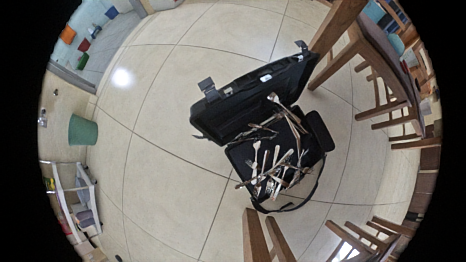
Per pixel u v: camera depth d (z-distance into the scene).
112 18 0.836
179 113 0.554
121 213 0.463
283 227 0.480
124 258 0.359
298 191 0.507
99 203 0.453
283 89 0.386
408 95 0.135
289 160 0.466
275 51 0.606
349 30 0.231
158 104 0.561
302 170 0.445
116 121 0.549
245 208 0.490
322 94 0.573
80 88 0.365
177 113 0.554
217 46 0.609
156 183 0.507
